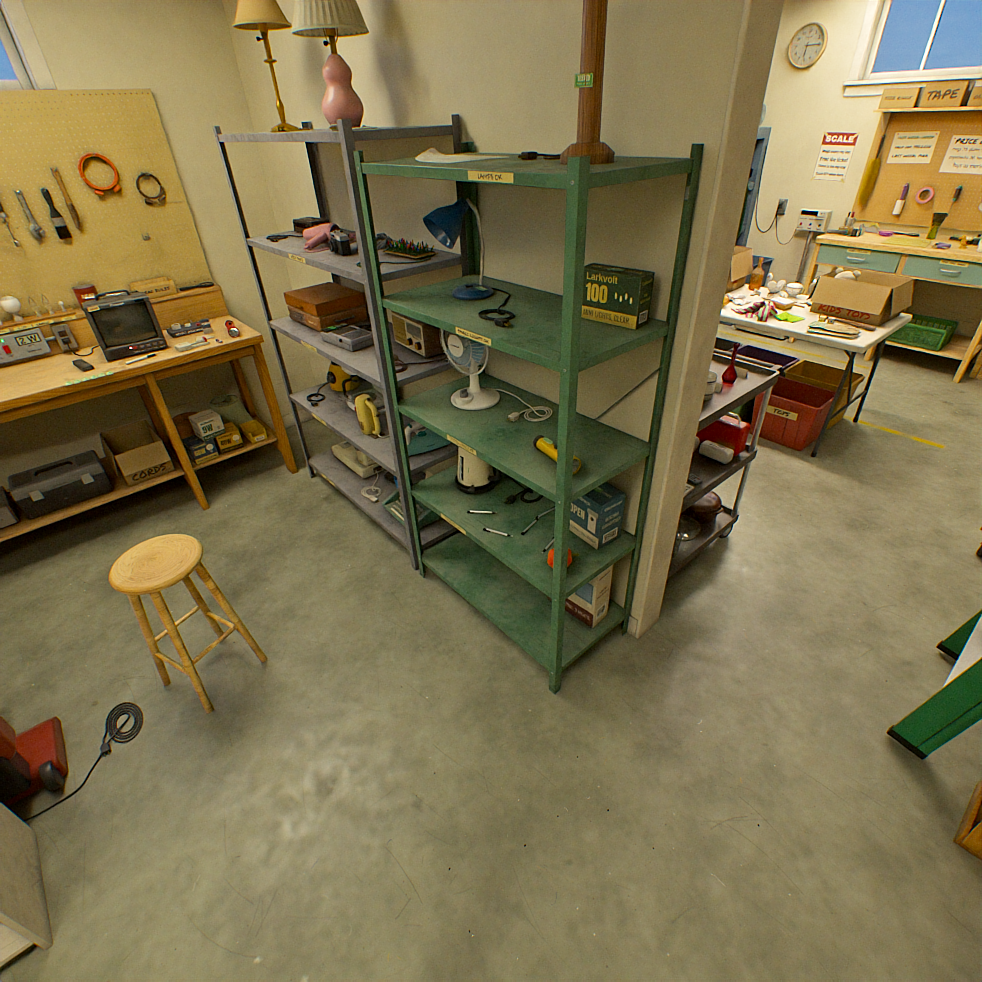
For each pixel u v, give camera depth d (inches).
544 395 82.44
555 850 63.91
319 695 82.42
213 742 76.72
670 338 60.68
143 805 69.85
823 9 169.94
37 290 106.28
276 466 137.90
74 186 103.52
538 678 83.48
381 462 95.61
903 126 165.92
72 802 70.46
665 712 77.99
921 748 70.45
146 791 71.33
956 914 57.31
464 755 73.86
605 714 78.09
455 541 103.13
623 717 77.60
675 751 73.21
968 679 63.06
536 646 82.19
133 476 115.63
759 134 189.74
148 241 114.75
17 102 94.11
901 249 159.31
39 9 92.21
